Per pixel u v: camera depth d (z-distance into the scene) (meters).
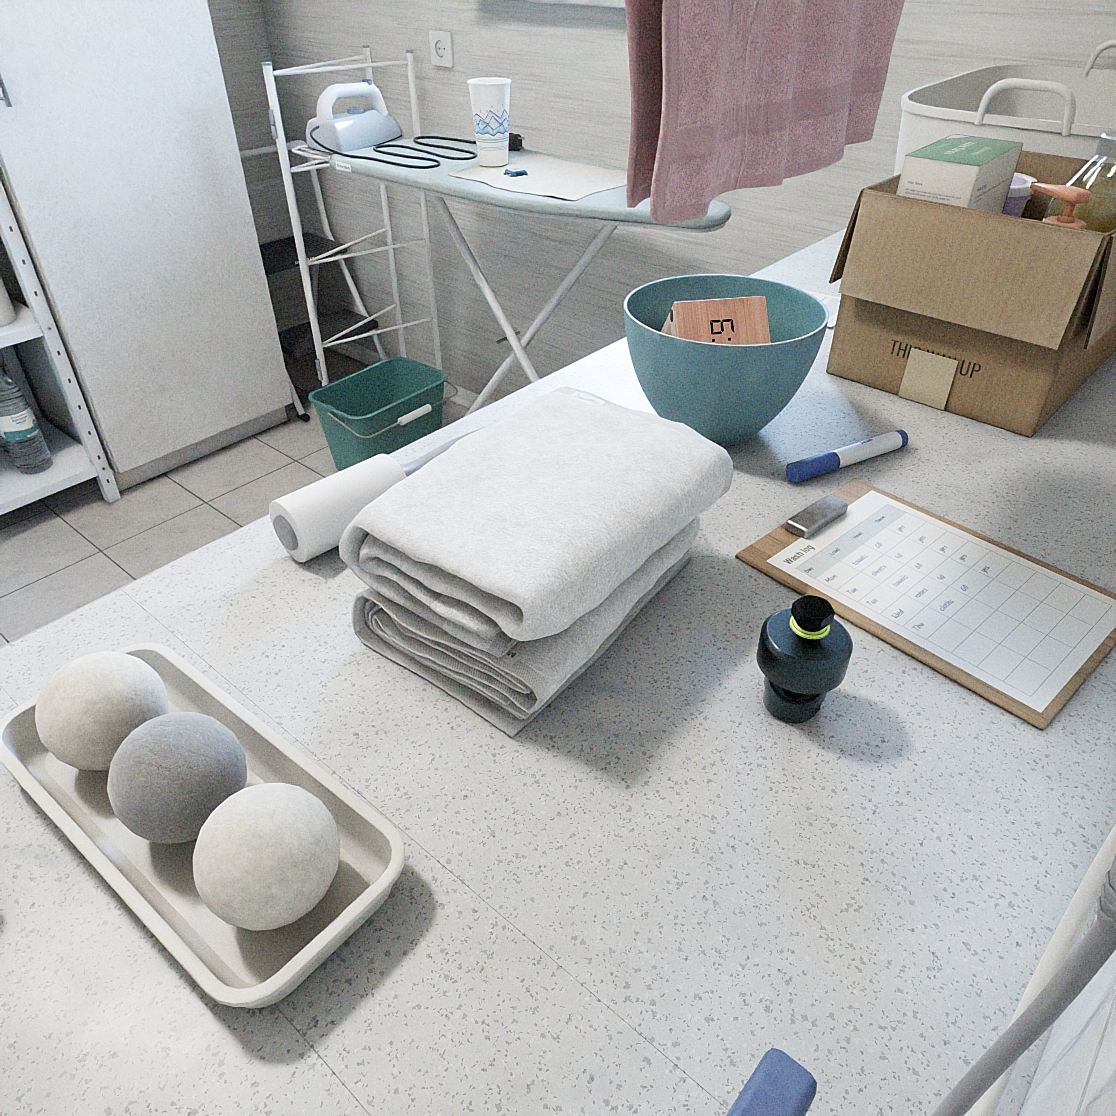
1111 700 0.538
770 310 0.824
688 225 1.526
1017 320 0.756
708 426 0.757
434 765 0.498
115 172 2.010
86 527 2.258
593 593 0.489
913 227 0.788
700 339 0.748
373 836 0.435
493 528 0.503
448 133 2.326
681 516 0.552
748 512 0.709
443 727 0.521
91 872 0.443
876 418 0.842
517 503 0.521
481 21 2.084
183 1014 0.385
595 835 0.460
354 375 2.469
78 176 1.954
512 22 2.026
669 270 2.058
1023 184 0.911
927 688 0.547
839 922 0.419
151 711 0.472
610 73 1.917
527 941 0.412
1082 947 0.226
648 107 0.463
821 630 0.489
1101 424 0.831
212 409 2.452
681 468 0.561
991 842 0.456
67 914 0.424
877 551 0.657
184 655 0.573
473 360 2.706
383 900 0.420
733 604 0.614
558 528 0.497
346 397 2.471
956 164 0.771
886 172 1.628
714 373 0.704
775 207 1.807
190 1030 0.379
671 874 0.441
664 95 0.422
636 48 0.426
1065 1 1.336
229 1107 0.355
